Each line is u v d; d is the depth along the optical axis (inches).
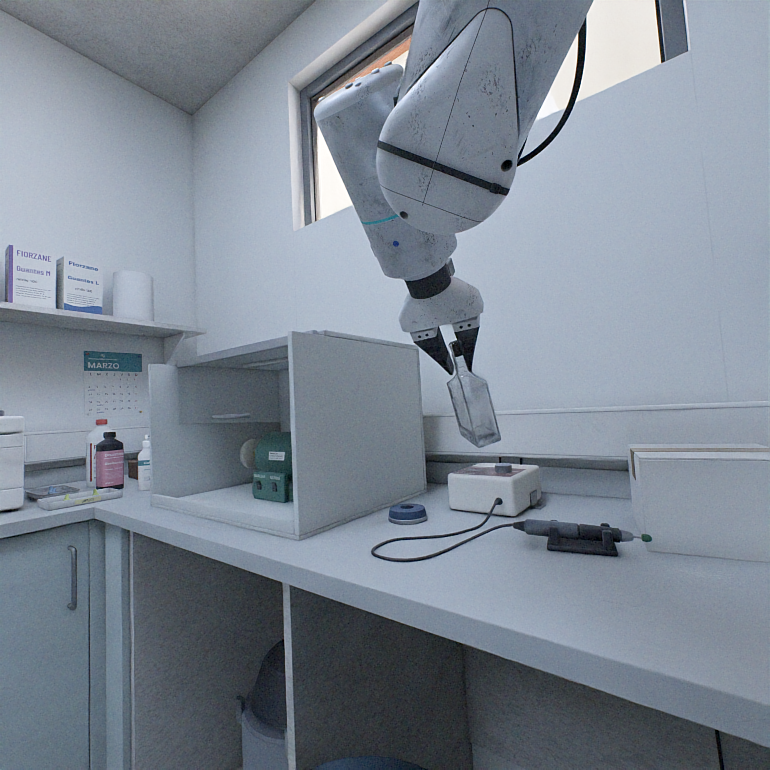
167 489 41.06
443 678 38.11
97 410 62.68
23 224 57.47
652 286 33.00
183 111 78.16
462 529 27.59
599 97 35.67
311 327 57.41
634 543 23.36
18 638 36.34
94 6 57.59
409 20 51.34
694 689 11.93
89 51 64.53
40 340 57.94
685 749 30.44
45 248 59.26
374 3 51.64
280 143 62.54
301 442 27.62
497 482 30.21
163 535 32.04
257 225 65.67
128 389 66.39
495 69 9.30
